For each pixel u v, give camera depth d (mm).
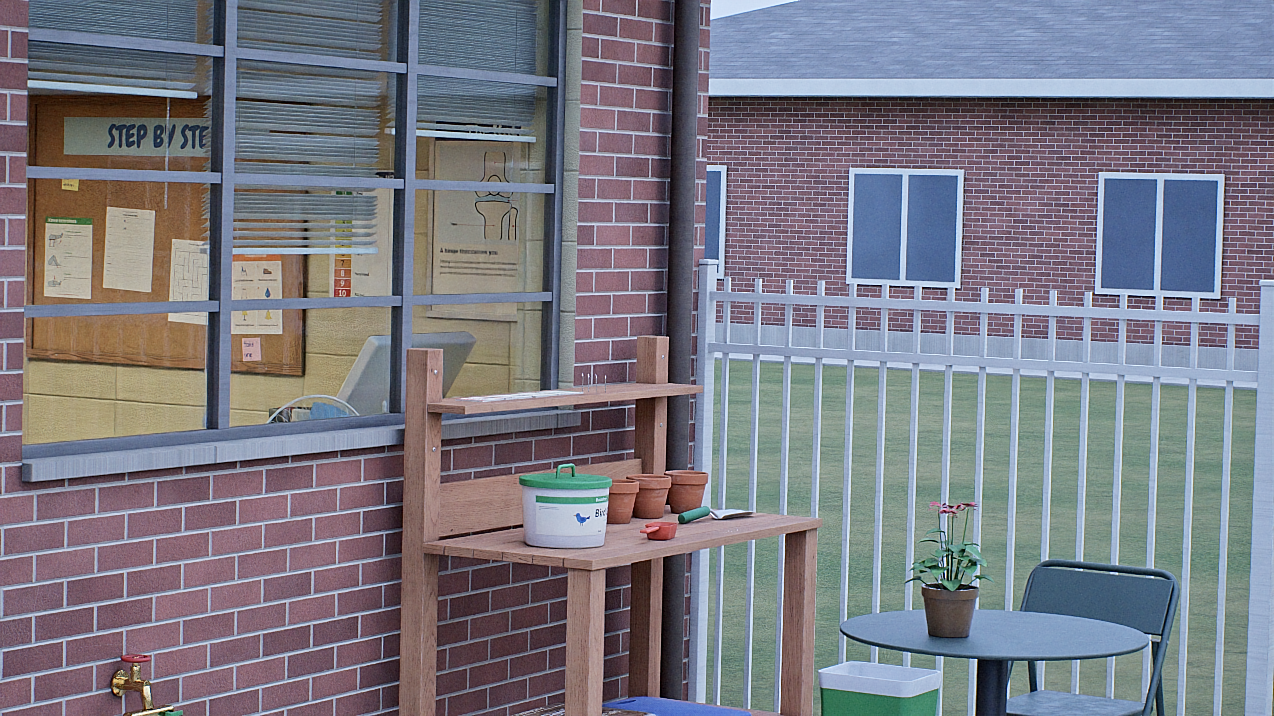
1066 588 7717
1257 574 7866
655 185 8494
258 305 6965
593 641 7073
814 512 8594
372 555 7334
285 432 7074
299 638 7081
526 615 7987
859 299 8488
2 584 6152
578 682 7077
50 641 6292
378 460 7337
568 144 8129
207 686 6776
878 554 8488
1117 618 7597
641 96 8398
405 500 7331
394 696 7448
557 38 8090
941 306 8351
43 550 6259
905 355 8416
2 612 6156
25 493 6201
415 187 7517
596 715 7102
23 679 6223
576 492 7232
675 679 8556
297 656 7078
